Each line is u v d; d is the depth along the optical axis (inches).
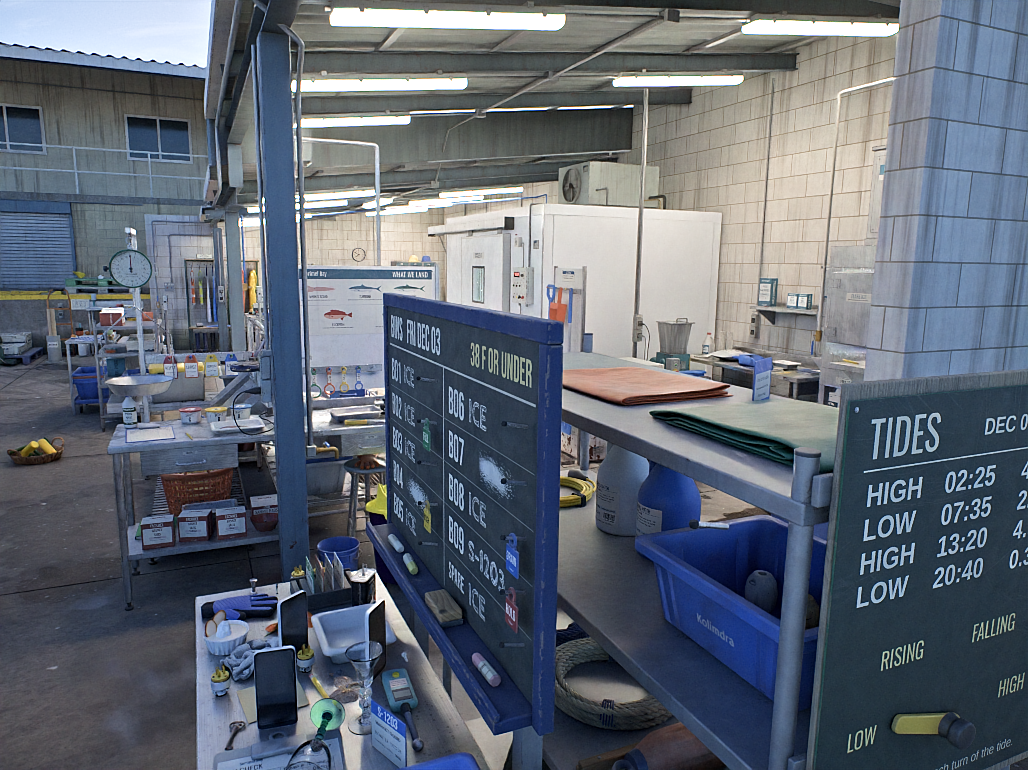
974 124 124.53
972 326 133.09
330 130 298.35
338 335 172.72
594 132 348.30
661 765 60.40
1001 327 136.65
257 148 135.35
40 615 142.42
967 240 128.65
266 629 70.44
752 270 285.70
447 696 60.17
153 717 111.28
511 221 289.69
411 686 60.09
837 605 36.17
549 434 42.80
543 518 43.66
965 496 39.06
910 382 36.00
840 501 35.06
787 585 37.38
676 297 296.23
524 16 150.09
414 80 202.44
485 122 325.09
